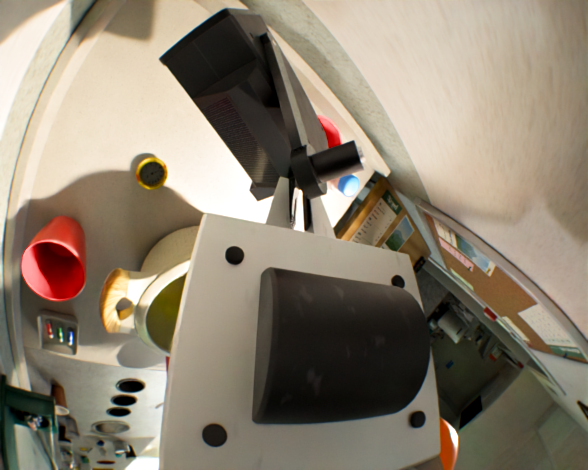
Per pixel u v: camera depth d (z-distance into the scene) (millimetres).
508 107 124
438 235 678
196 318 63
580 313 181
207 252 76
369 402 50
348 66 267
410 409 61
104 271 380
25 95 121
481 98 145
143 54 234
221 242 79
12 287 235
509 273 368
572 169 94
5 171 150
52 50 120
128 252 388
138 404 667
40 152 217
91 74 211
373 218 725
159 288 307
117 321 298
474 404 3221
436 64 155
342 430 54
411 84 213
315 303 54
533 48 57
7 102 94
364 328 53
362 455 50
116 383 556
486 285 642
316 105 398
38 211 261
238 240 82
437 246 805
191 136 339
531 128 116
